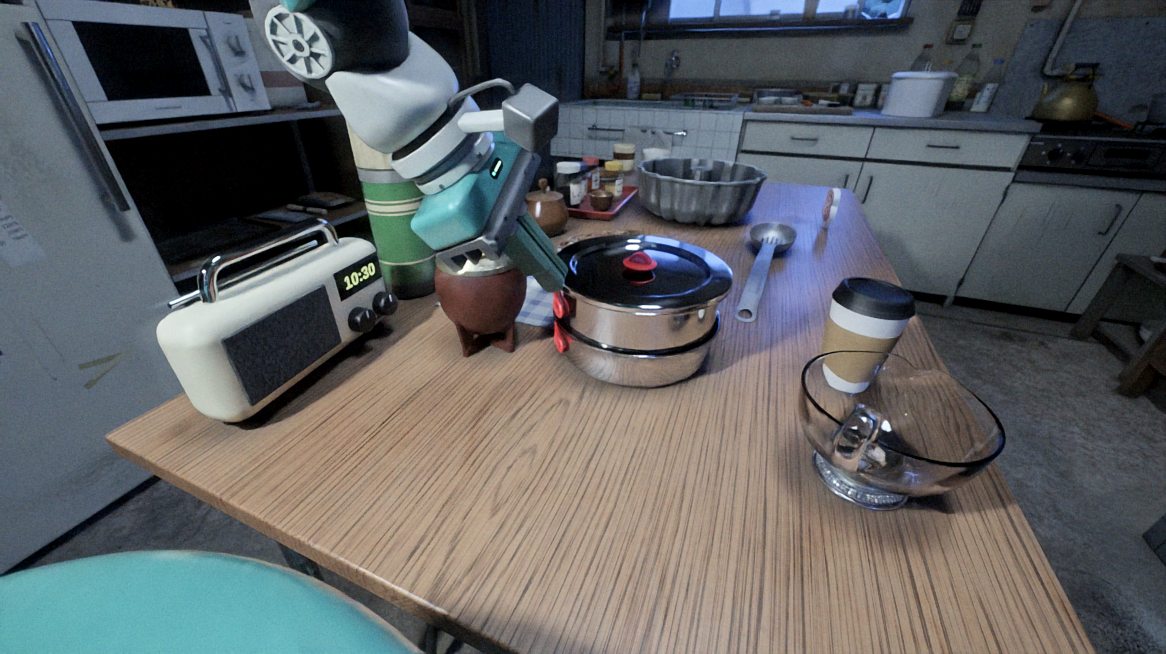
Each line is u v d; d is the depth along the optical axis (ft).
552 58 9.560
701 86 8.327
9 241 2.790
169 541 3.435
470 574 0.931
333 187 6.733
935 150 5.937
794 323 1.842
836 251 2.557
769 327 1.813
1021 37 6.423
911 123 5.862
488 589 0.904
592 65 8.909
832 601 0.887
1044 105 5.795
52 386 3.108
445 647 2.817
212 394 1.173
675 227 2.923
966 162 5.868
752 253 2.525
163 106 3.865
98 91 3.477
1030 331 6.205
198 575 0.495
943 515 1.057
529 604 0.880
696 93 8.114
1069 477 4.004
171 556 0.528
